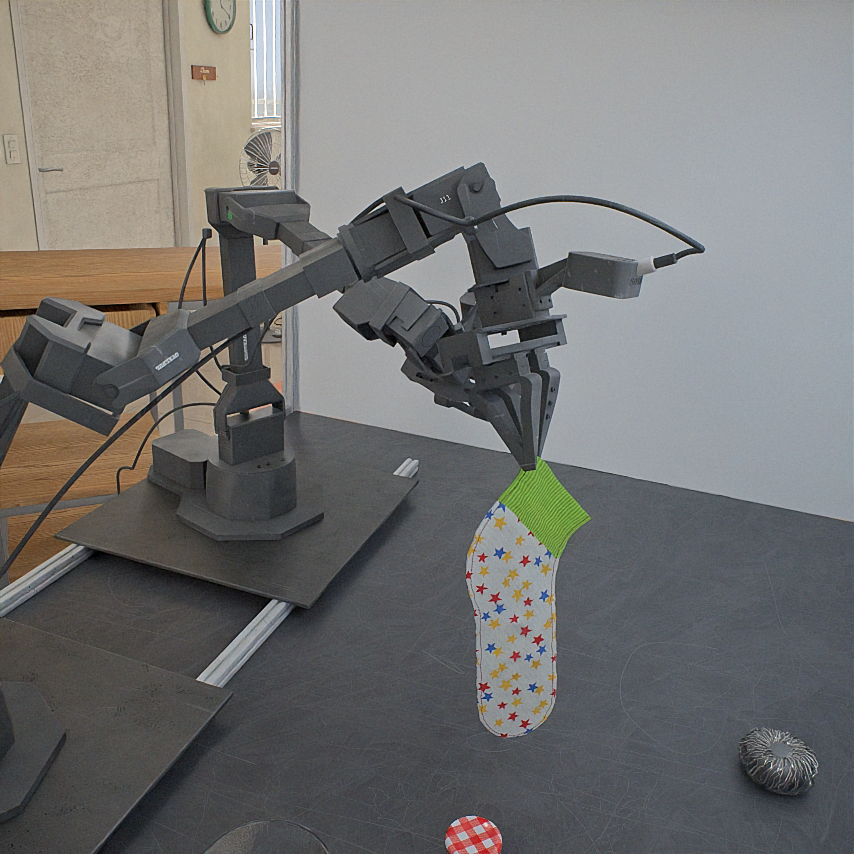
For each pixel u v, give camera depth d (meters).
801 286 1.239
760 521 1.315
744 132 1.195
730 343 1.303
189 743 0.777
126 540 1.098
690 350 1.328
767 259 1.243
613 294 0.564
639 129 1.241
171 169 4.565
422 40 1.304
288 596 1.003
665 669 0.959
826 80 1.138
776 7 1.129
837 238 1.201
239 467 1.135
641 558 1.187
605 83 1.235
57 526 2.343
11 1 3.293
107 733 0.780
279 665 0.925
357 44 1.341
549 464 1.467
